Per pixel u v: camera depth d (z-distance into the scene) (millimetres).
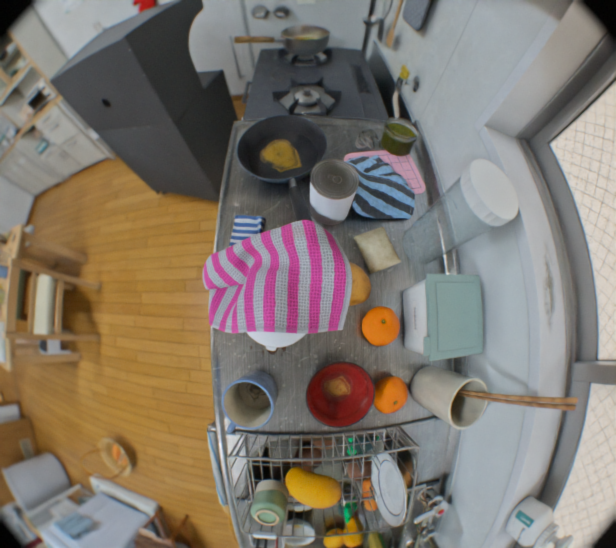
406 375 399
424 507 307
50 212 1412
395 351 408
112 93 443
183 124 670
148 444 1070
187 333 1226
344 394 379
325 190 350
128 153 849
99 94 433
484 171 216
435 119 416
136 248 1324
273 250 381
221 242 445
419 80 426
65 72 272
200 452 1083
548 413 178
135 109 540
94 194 1425
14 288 515
